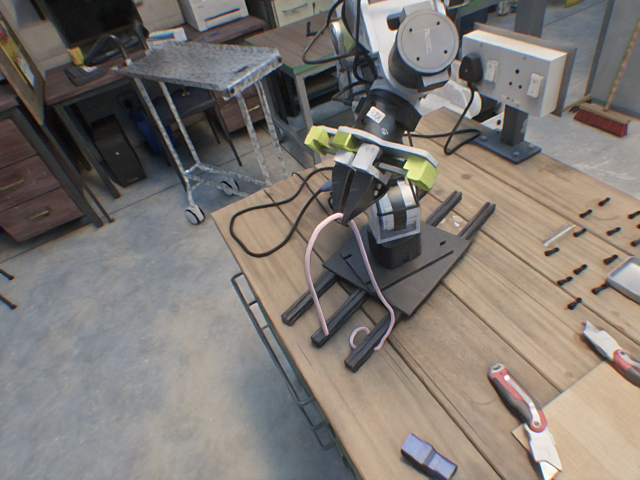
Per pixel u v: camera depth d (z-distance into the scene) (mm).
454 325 684
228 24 2749
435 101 2234
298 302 752
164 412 1607
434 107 2192
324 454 1394
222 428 1521
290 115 3262
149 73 1756
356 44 423
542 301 687
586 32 3444
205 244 2301
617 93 2494
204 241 2321
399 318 703
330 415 612
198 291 2049
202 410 1586
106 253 2400
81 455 1537
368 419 598
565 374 594
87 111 3027
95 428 1607
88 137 3127
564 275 717
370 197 447
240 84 1508
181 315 1955
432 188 950
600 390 565
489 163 980
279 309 773
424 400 604
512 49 811
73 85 2394
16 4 2507
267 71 1594
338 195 459
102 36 1827
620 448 510
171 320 1943
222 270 2127
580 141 2384
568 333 638
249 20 2728
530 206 853
